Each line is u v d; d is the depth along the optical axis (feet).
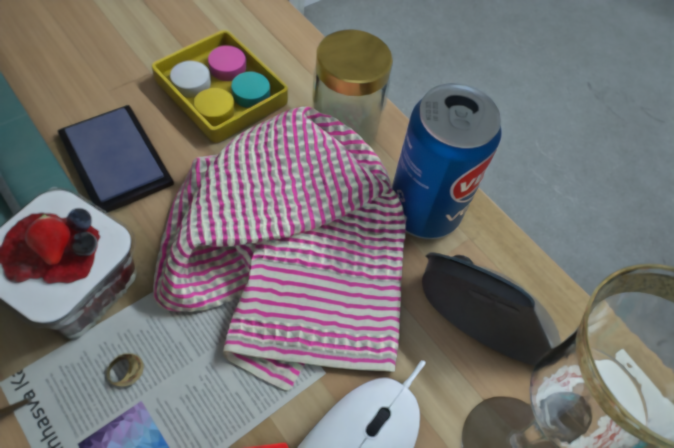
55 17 1.816
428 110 1.225
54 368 1.243
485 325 1.321
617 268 5.039
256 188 1.378
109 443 1.174
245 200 1.354
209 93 1.637
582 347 0.718
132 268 1.309
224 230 1.284
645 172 5.667
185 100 1.600
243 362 1.281
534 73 6.276
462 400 1.293
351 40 1.469
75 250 1.165
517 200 5.329
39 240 1.133
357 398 1.180
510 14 6.782
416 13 6.624
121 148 1.528
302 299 1.320
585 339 0.700
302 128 1.424
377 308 1.356
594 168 5.630
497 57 6.356
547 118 5.931
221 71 1.693
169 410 1.220
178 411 1.221
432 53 6.288
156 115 1.644
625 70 6.449
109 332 1.296
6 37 1.749
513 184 5.425
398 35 6.391
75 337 1.264
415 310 1.399
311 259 1.339
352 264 1.368
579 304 1.452
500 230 1.549
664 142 5.911
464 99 1.276
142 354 1.277
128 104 1.656
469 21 6.640
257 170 1.401
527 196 5.366
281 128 1.424
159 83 1.683
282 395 1.259
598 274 4.987
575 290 1.473
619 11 7.019
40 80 1.672
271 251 1.335
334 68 1.409
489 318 1.304
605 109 6.085
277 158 1.413
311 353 1.286
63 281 1.170
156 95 1.684
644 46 6.708
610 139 5.859
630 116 6.065
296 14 1.935
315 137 1.435
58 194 1.286
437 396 1.293
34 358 1.251
